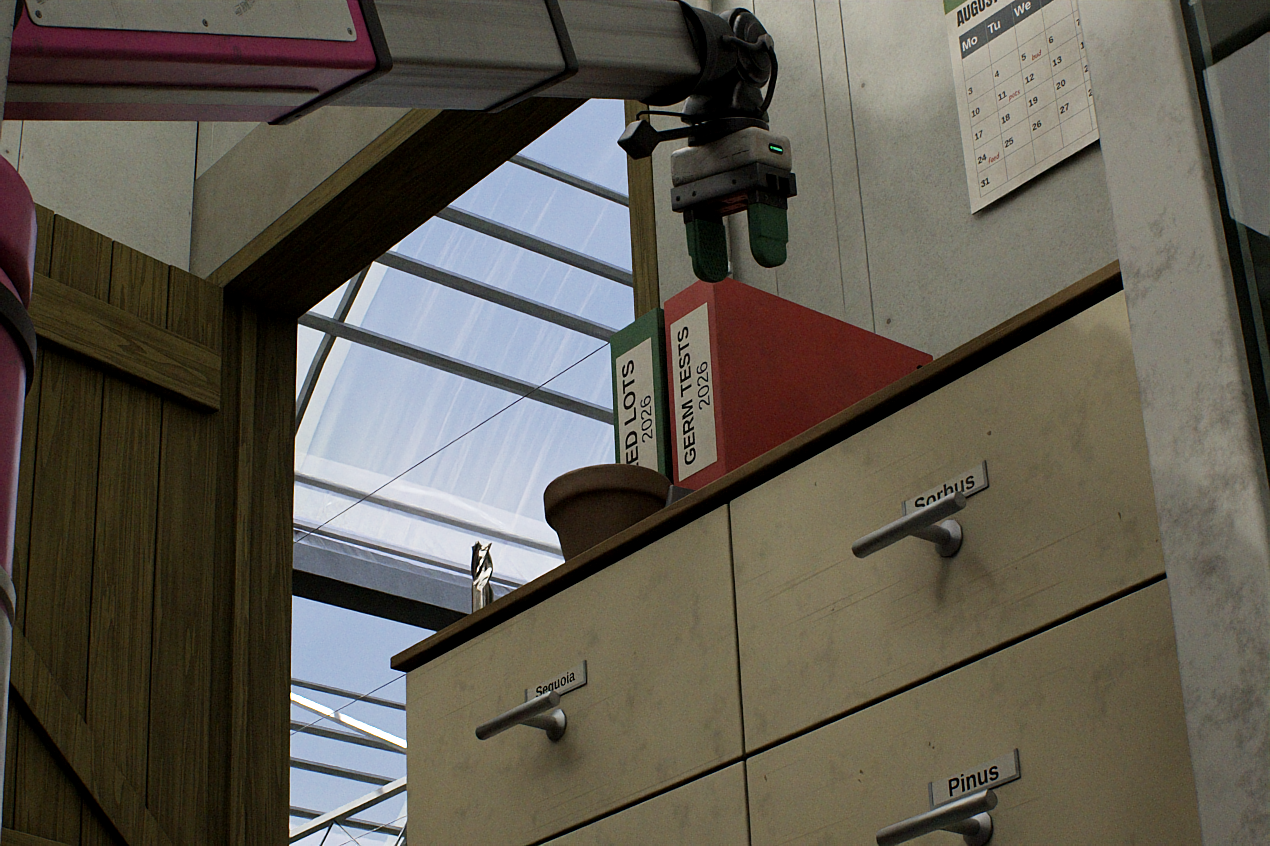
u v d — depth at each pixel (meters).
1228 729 1.254
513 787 1.991
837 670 1.720
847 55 2.726
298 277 3.808
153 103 1.485
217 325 3.778
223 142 3.972
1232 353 1.320
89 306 3.552
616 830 1.870
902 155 2.606
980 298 2.453
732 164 2.038
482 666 2.071
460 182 3.584
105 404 3.542
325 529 7.708
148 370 3.603
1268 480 1.292
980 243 2.473
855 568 1.733
